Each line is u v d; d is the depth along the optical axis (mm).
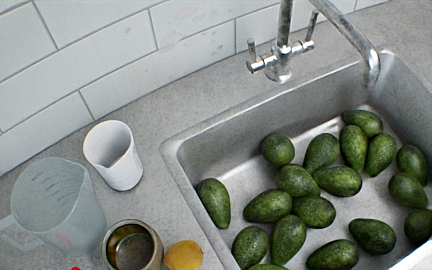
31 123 617
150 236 633
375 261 849
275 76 750
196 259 599
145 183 676
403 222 881
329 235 866
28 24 461
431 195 907
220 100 737
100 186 672
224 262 633
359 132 867
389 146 866
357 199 896
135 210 659
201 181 840
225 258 635
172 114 724
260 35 763
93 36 547
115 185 643
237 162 892
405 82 817
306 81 757
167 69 710
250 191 894
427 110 799
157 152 697
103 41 567
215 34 696
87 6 493
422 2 870
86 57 574
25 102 571
